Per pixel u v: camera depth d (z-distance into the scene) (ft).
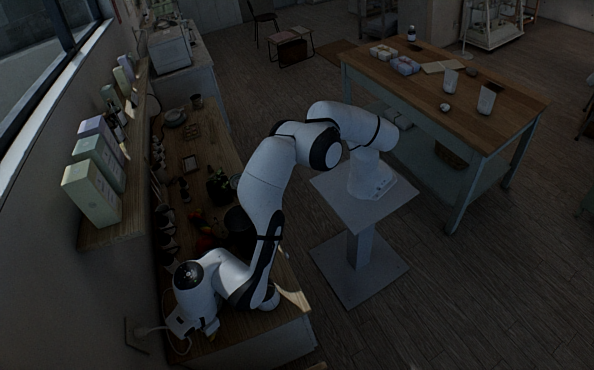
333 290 4.515
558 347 2.598
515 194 5.288
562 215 4.451
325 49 13.870
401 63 5.998
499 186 5.603
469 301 3.747
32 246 1.209
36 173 1.524
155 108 6.795
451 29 11.942
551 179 5.279
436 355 3.169
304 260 5.193
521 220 4.718
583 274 3.334
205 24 19.035
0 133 1.561
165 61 7.276
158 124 5.538
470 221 5.091
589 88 7.598
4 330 0.763
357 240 4.169
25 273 1.061
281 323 2.209
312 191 6.748
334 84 10.954
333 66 12.251
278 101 10.545
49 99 2.152
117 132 2.588
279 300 2.362
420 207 5.725
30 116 1.920
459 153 4.286
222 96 11.510
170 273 2.772
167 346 2.056
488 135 3.888
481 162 3.844
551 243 4.067
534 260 3.932
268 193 2.025
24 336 0.842
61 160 1.901
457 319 3.555
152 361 1.730
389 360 3.291
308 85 11.200
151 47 6.978
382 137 2.861
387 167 3.664
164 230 2.854
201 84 7.794
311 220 6.021
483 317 3.439
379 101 8.305
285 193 6.828
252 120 9.760
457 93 4.978
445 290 4.047
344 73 7.334
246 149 8.501
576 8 11.549
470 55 11.083
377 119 2.932
